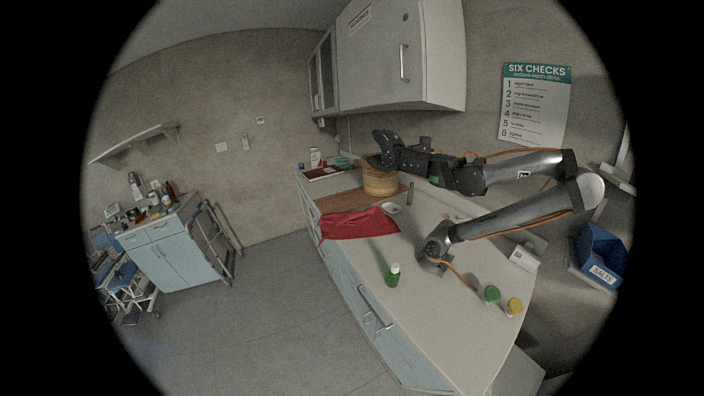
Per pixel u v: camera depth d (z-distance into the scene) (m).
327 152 1.777
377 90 0.530
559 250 0.277
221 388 0.347
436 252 0.349
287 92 1.279
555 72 0.168
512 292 0.274
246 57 0.919
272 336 0.800
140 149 0.572
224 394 0.320
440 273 0.376
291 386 0.507
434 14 0.270
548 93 0.219
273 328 0.859
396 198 0.814
